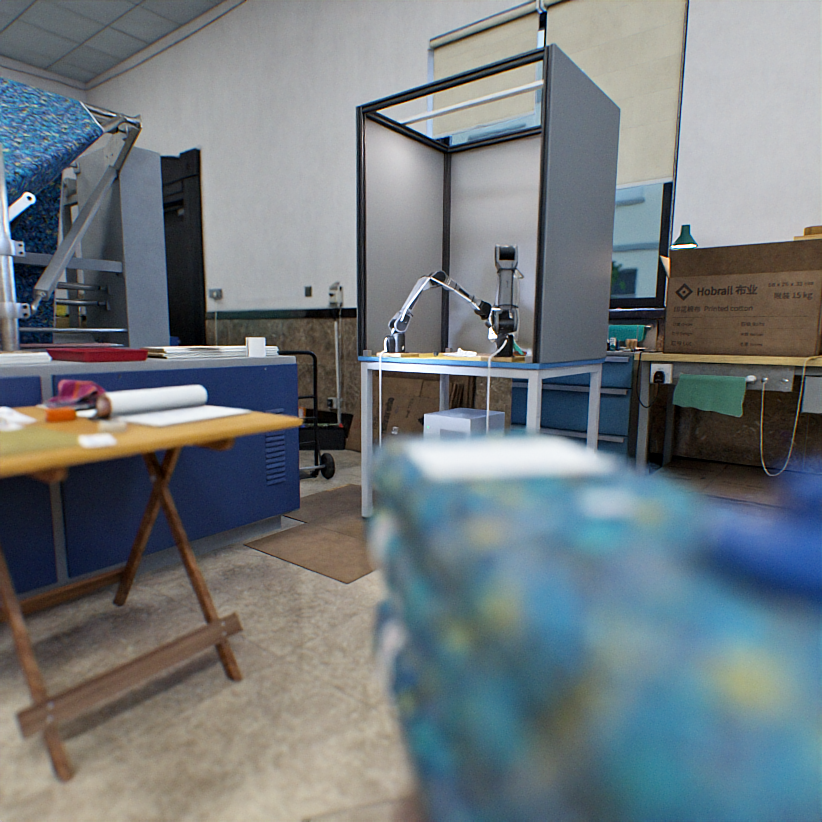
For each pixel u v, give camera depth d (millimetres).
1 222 1852
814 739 175
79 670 1481
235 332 5586
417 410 4013
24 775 1130
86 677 1452
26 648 1172
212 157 5546
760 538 272
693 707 187
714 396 2443
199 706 1343
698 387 2476
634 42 3149
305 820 1003
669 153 3097
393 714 1321
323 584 2001
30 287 3325
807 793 152
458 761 399
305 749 1207
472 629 324
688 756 172
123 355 1896
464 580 336
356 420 4324
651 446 3270
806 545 263
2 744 1214
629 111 3201
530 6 3444
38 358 1764
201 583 1494
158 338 3741
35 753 1189
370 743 1227
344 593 1933
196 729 1265
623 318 3230
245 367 2269
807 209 2727
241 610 1808
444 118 3939
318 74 4574
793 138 2731
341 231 4603
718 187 2944
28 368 1683
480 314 2675
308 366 4988
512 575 301
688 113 2992
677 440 3180
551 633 248
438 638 397
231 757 1183
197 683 1431
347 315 4620
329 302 4678
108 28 5672
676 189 3066
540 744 235
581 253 2243
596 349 2477
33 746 1209
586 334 2366
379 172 2586
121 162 3386
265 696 1382
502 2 3557
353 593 1933
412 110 4056
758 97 2798
